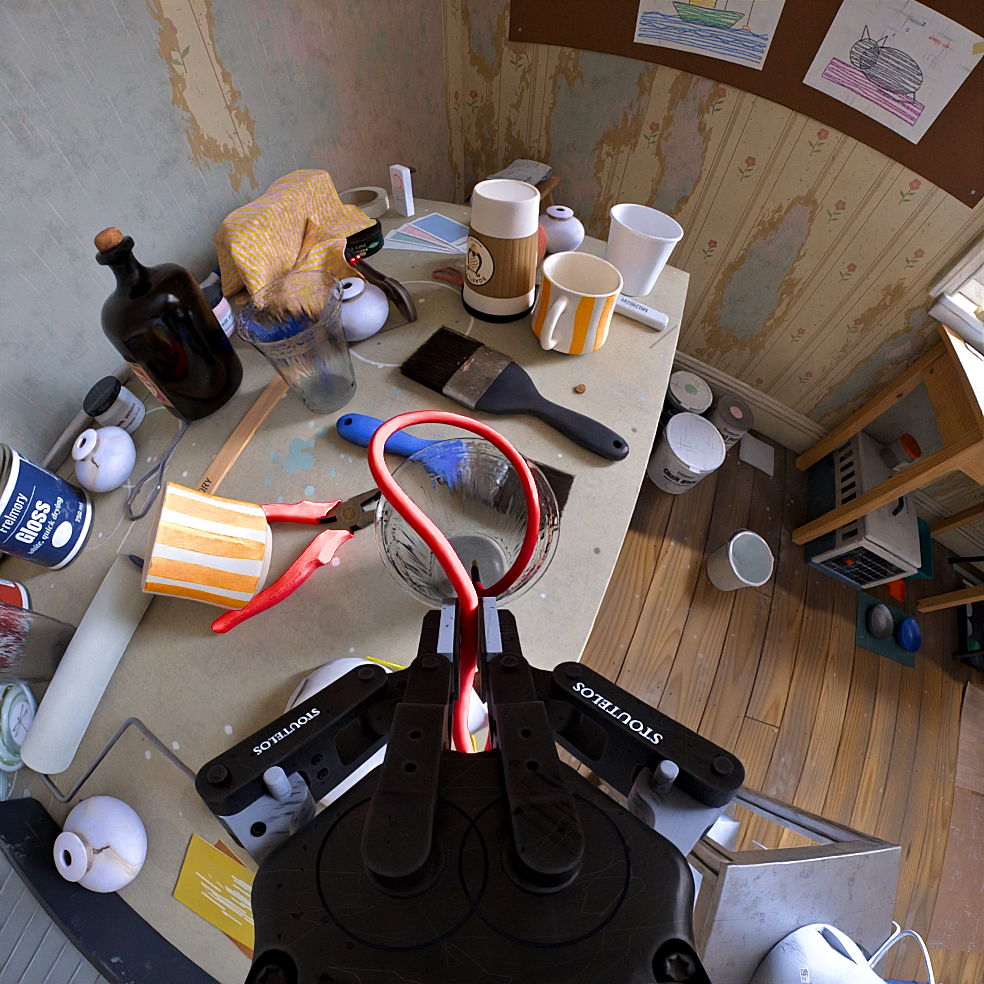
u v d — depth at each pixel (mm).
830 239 660
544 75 659
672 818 60
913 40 251
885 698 867
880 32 272
